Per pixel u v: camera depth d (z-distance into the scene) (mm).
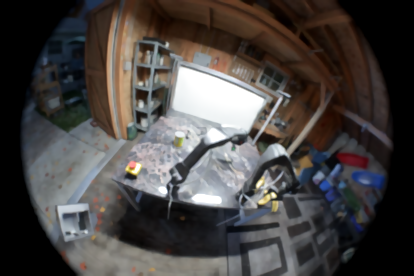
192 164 444
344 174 1821
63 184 542
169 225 852
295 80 1730
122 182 433
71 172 699
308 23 537
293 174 402
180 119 1178
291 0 483
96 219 558
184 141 887
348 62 559
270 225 1095
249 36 1213
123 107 1223
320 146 2831
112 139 1408
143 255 532
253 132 2644
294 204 1494
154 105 1771
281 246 833
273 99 1997
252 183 480
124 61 898
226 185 658
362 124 841
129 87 1298
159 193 475
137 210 802
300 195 1738
